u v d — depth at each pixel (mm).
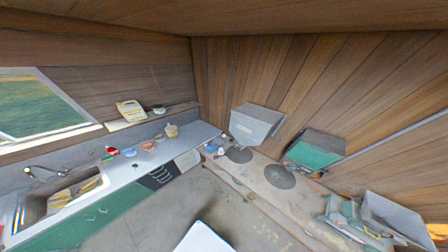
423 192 770
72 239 1080
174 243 1297
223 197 1742
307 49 725
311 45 704
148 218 1473
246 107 1140
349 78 683
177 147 1547
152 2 386
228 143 1764
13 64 674
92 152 1242
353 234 825
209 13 456
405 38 507
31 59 703
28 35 656
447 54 472
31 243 833
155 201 1641
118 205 1254
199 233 851
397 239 717
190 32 964
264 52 885
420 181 748
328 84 758
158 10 464
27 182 1017
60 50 754
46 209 1002
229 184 1649
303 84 845
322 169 1133
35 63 720
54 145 1002
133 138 1485
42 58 727
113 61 954
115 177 1144
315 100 856
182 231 1387
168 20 614
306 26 542
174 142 1627
